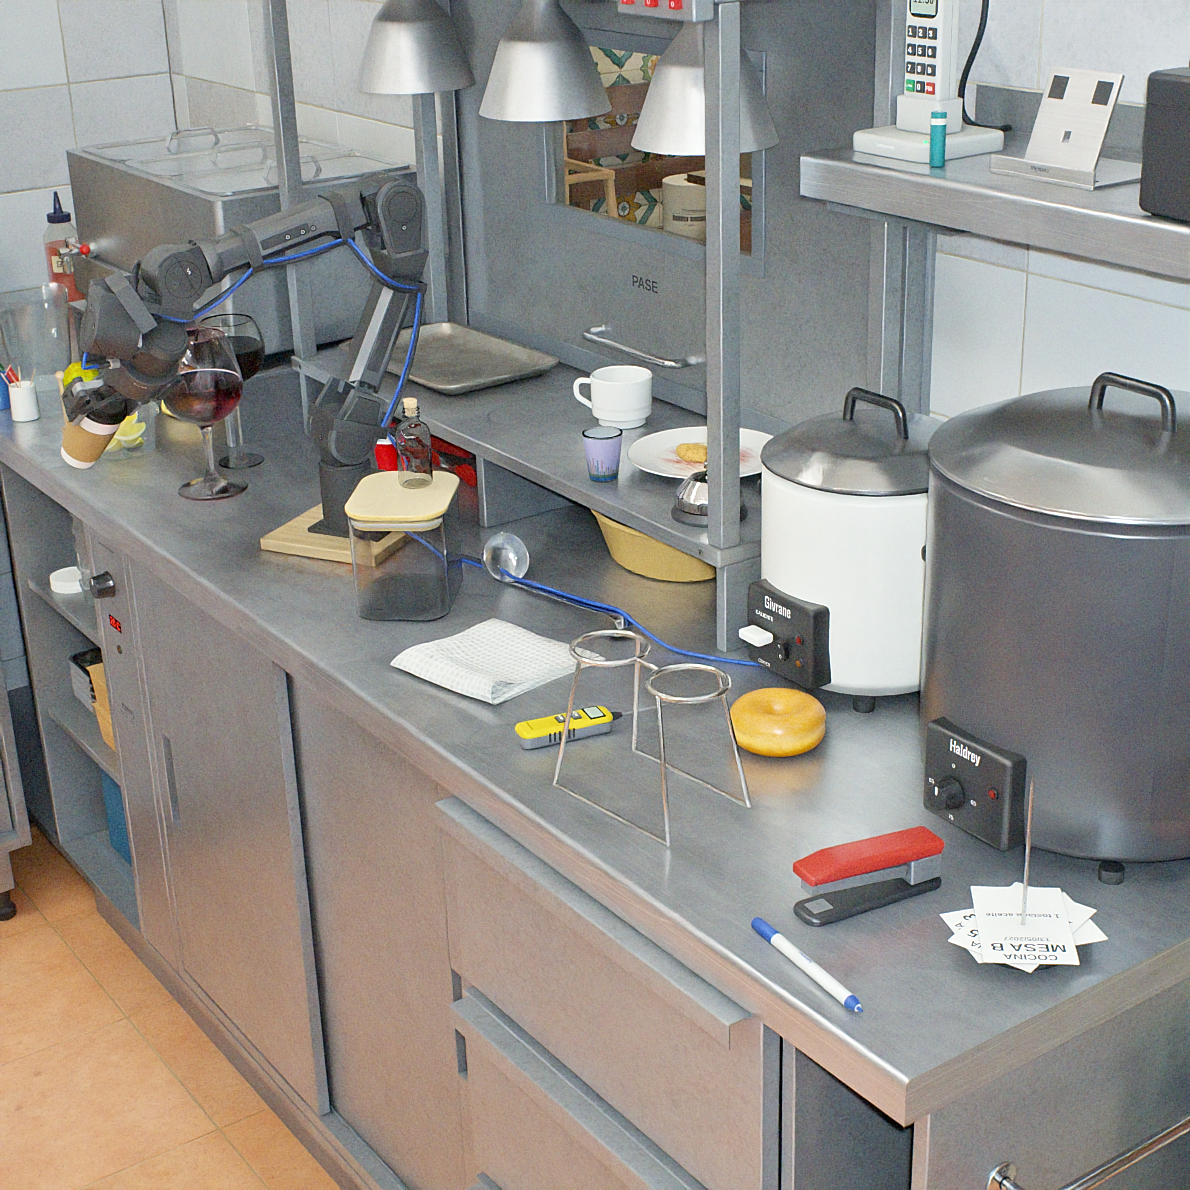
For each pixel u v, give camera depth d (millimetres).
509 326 2758
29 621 3071
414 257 2289
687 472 2212
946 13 1764
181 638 2485
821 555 1859
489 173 2707
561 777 1808
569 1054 1812
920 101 1803
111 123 3570
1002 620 1551
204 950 2729
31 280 3573
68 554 3074
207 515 2501
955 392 2087
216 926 2658
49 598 2972
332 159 2908
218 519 2485
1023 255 1957
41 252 3568
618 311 2528
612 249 2504
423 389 2581
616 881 1645
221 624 2353
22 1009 3043
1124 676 1514
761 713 1829
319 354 2759
